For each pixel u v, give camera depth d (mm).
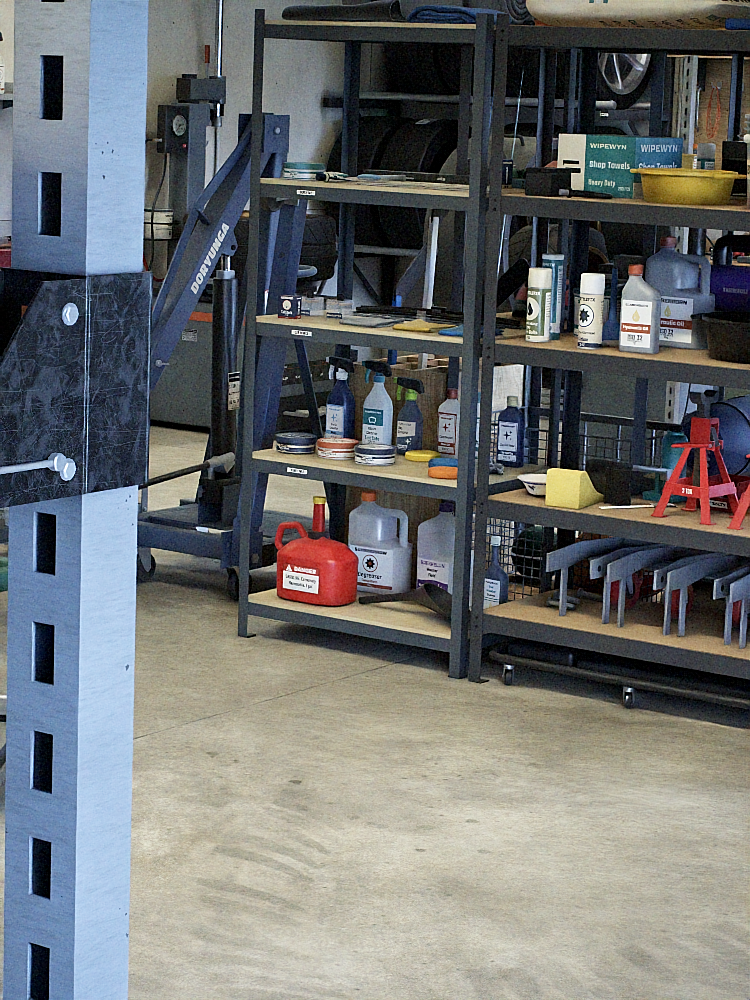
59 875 3252
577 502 6866
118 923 3318
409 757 6280
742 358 6610
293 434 7552
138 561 8263
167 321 7880
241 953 4838
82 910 3255
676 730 6639
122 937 3329
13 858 3296
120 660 3255
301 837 5588
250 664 7207
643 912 5164
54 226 3225
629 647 6789
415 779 6085
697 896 5279
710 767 6288
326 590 7428
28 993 3312
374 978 4730
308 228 11511
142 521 8368
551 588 7834
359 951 4873
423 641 7178
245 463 7471
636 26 6721
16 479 3039
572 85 7220
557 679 7160
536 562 7864
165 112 11718
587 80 7207
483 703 6853
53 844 3252
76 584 3178
